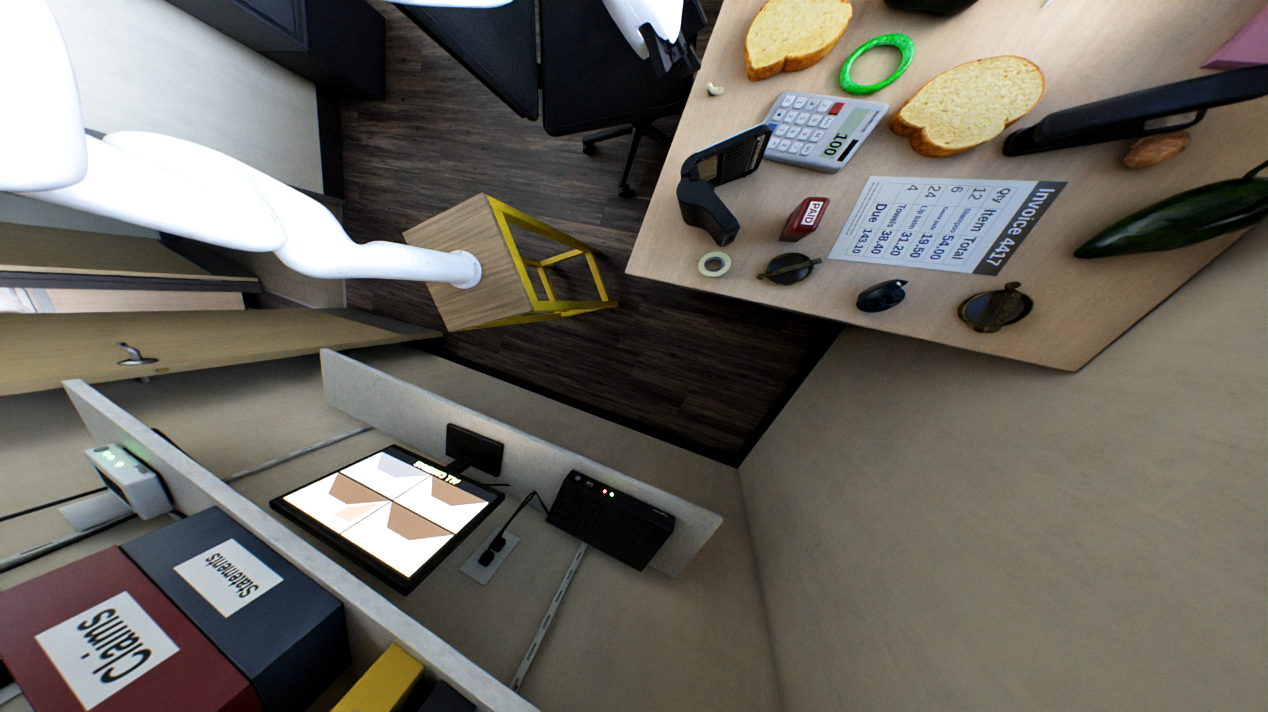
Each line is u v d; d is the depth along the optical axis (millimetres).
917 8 305
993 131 306
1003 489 367
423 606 532
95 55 959
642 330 1298
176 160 272
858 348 815
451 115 1313
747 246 435
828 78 352
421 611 524
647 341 1305
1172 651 224
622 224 1191
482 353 1687
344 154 1605
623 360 1377
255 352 1021
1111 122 264
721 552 797
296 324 1420
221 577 340
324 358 932
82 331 968
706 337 1208
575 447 1119
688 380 1292
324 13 1129
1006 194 329
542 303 686
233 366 1130
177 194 249
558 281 1373
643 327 1292
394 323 1747
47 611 284
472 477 857
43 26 118
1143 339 316
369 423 954
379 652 351
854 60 340
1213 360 269
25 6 113
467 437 775
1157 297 314
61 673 253
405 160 1474
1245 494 227
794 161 377
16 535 500
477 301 678
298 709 351
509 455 754
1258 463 228
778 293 439
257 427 857
